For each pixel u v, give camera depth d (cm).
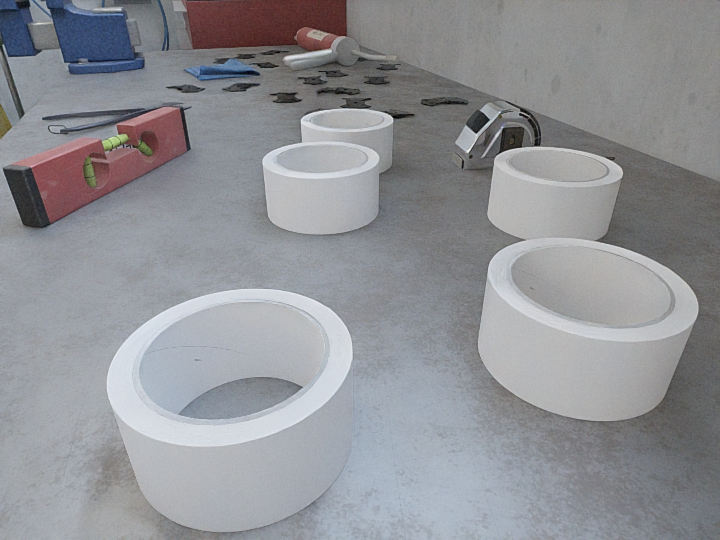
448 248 40.0
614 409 24.2
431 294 34.4
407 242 41.0
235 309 25.1
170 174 54.9
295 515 20.5
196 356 25.2
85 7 228.0
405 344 29.8
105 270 37.3
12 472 22.3
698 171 54.9
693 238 41.3
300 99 85.2
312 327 23.7
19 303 33.7
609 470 22.2
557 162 45.8
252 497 19.0
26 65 231.6
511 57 82.6
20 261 38.6
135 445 18.7
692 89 54.0
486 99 85.9
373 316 32.2
